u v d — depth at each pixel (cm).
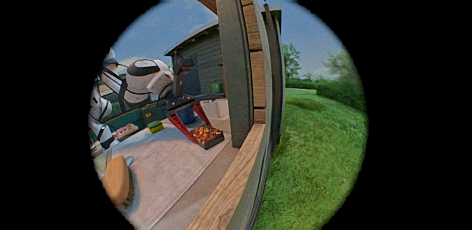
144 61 19.3
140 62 18.2
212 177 15.1
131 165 16.6
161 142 27.6
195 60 202.5
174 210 9.1
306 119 306.3
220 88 180.7
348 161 94.1
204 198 11.4
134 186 11.2
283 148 185.6
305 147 173.1
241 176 7.5
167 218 7.7
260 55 12.5
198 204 10.4
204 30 148.7
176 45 177.8
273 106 174.2
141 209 7.6
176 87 23.6
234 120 19.4
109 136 32.5
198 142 24.0
